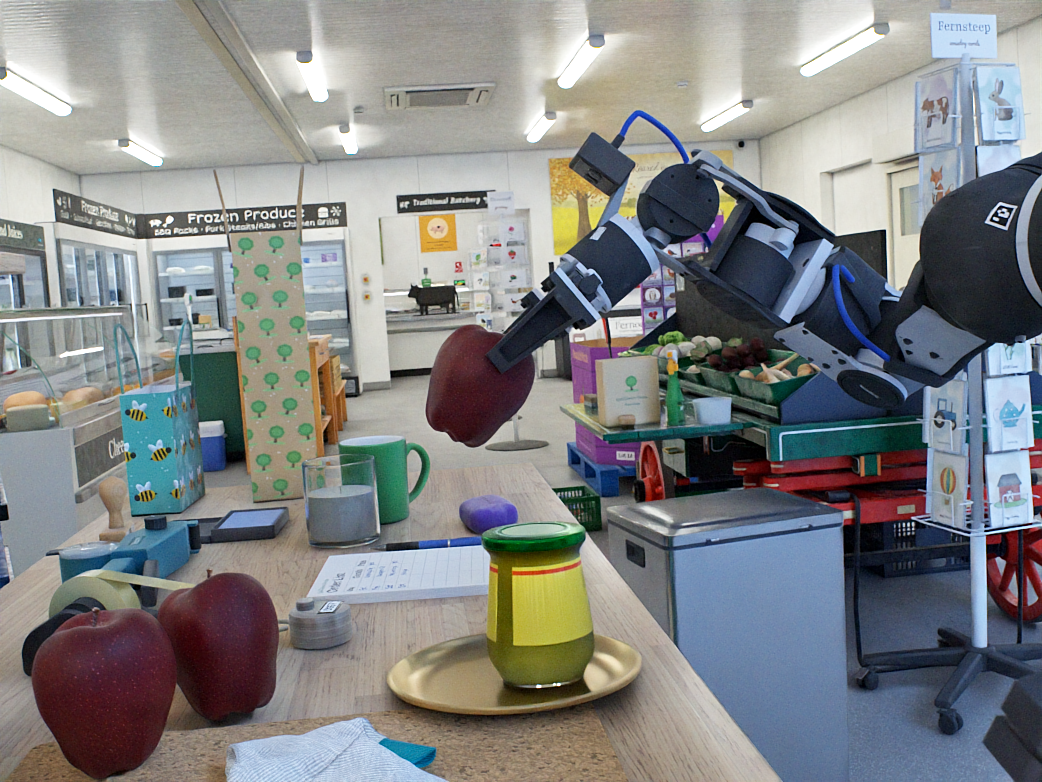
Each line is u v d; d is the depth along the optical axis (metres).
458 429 0.800
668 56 8.634
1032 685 0.244
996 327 0.660
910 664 2.938
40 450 4.082
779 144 13.494
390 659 0.788
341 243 12.887
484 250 7.912
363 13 6.738
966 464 2.726
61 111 8.755
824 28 7.939
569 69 8.651
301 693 0.730
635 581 2.250
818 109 11.932
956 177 2.654
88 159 12.097
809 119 12.459
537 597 0.689
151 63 7.671
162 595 1.005
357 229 13.745
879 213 10.834
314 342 7.509
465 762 0.597
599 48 7.790
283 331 1.444
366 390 13.934
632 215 14.103
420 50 7.873
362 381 13.923
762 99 11.033
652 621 0.838
